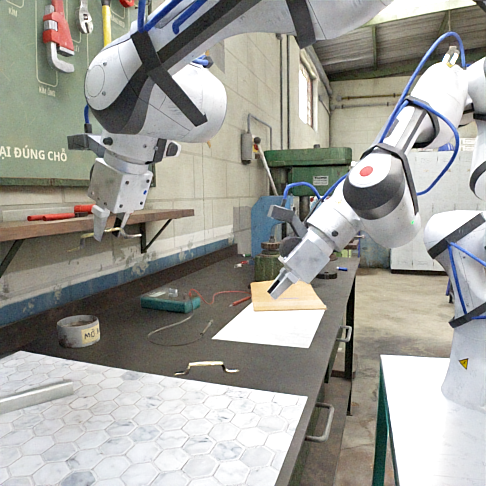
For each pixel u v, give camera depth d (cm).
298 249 72.6
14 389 67.5
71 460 48.9
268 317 109.9
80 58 104.7
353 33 481.2
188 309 114.2
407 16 401.6
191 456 50.4
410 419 72.7
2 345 83.5
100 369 76.7
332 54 546.0
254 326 102.5
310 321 105.8
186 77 44.7
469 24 474.5
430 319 376.9
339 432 166.8
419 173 561.8
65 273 104.8
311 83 507.7
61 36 90.7
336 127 632.7
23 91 87.5
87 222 88.7
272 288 77.5
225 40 207.4
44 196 97.1
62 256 103.6
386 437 103.3
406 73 602.1
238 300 128.2
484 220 72.8
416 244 575.8
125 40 39.2
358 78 619.9
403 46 538.2
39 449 50.8
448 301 437.4
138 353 85.3
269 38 288.6
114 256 125.1
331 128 635.3
